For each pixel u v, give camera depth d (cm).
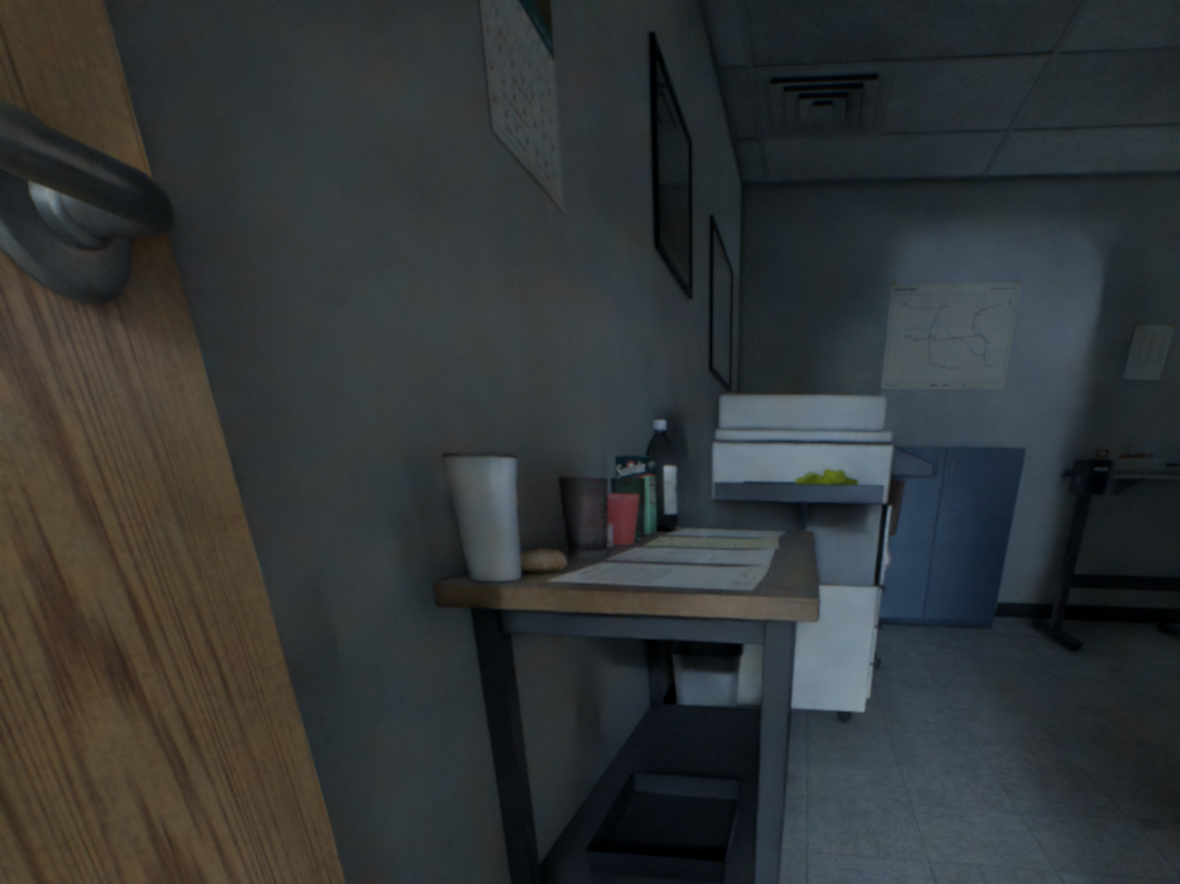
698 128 240.5
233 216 53.7
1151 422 394.6
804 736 234.9
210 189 51.5
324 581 66.5
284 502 60.8
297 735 42.1
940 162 341.2
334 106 63.8
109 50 28.7
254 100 54.9
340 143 64.9
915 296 382.3
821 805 185.4
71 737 28.9
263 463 58.2
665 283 204.5
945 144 322.9
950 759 217.8
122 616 30.8
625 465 151.8
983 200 361.0
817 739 232.4
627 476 152.5
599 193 139.9
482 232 93.0
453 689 92.9
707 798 140.2
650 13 169.5
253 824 39.1
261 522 58.3
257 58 55.0
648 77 171.4
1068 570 376.4
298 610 63.3
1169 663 340.8
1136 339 378.5
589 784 159.1
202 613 34.9
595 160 136.2
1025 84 273.1
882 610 415.5
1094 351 383.4
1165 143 318.0
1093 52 251.4
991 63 259.8
